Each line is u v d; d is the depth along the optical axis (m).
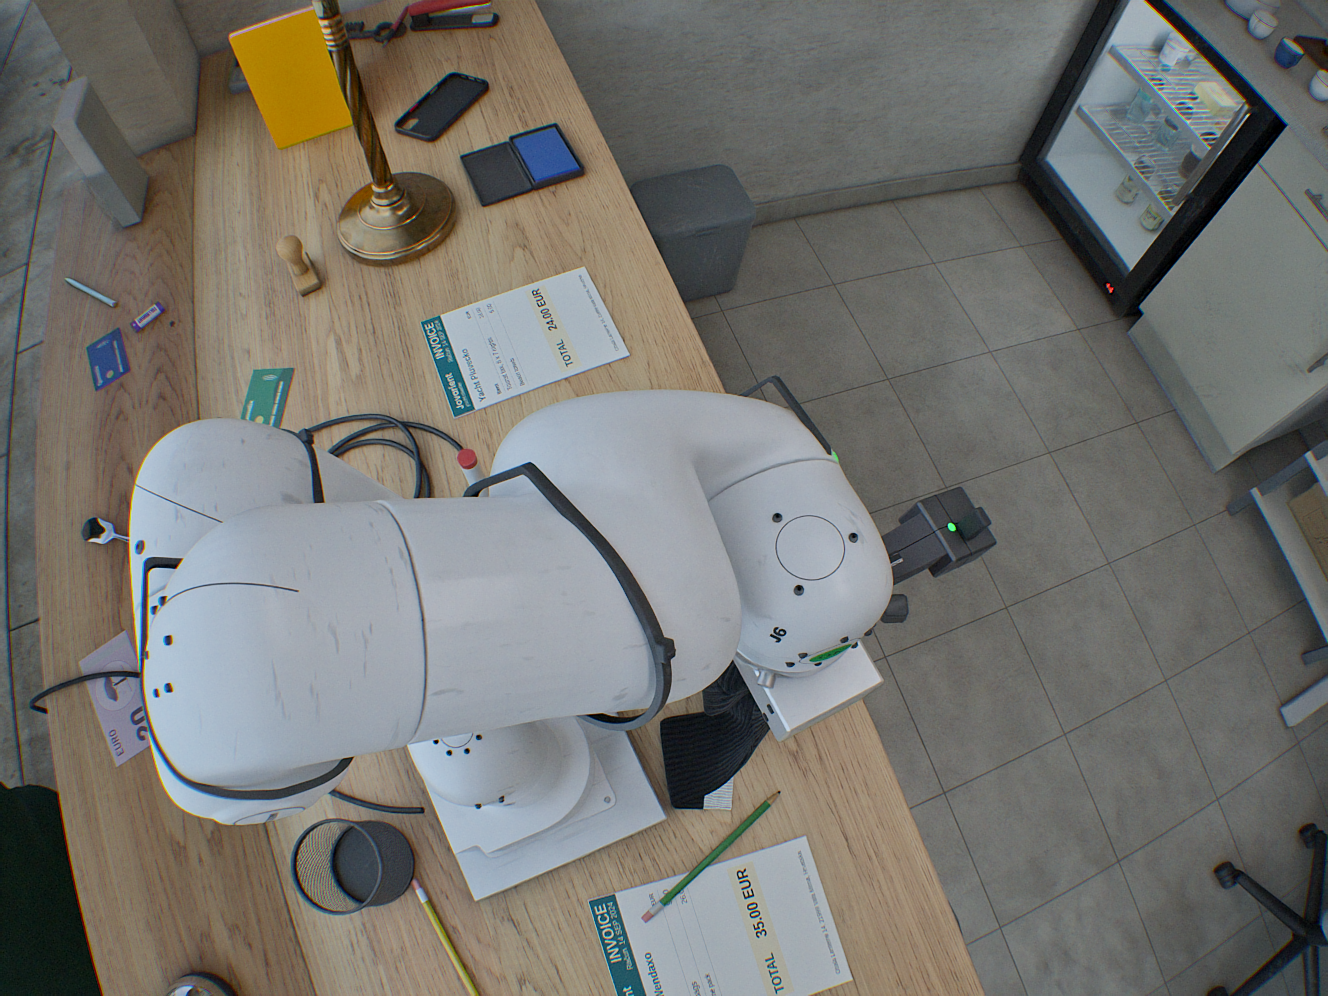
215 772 0.201
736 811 0.703
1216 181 1.527
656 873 0.678
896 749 1.623
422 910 0.648
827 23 1.520
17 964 0.790
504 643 0.220
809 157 1.933
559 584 0.234
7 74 2.347
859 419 1.907
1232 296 1.618
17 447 1.723
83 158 0.777
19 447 1.724
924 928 0.673
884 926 0.672
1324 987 1.446
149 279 0.878
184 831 0.649
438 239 0.905
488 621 0.217
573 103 1.027
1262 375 1.613
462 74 1.028
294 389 0.829
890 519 1.815
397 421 0.808
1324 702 1.680
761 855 0.688
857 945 0.664
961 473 1.874
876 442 1.887
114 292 0.868
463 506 0.236
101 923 0.604
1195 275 1.706
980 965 1.463
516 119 1.009
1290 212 1.368
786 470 0.336
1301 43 1.336
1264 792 1.627
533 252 0.918
